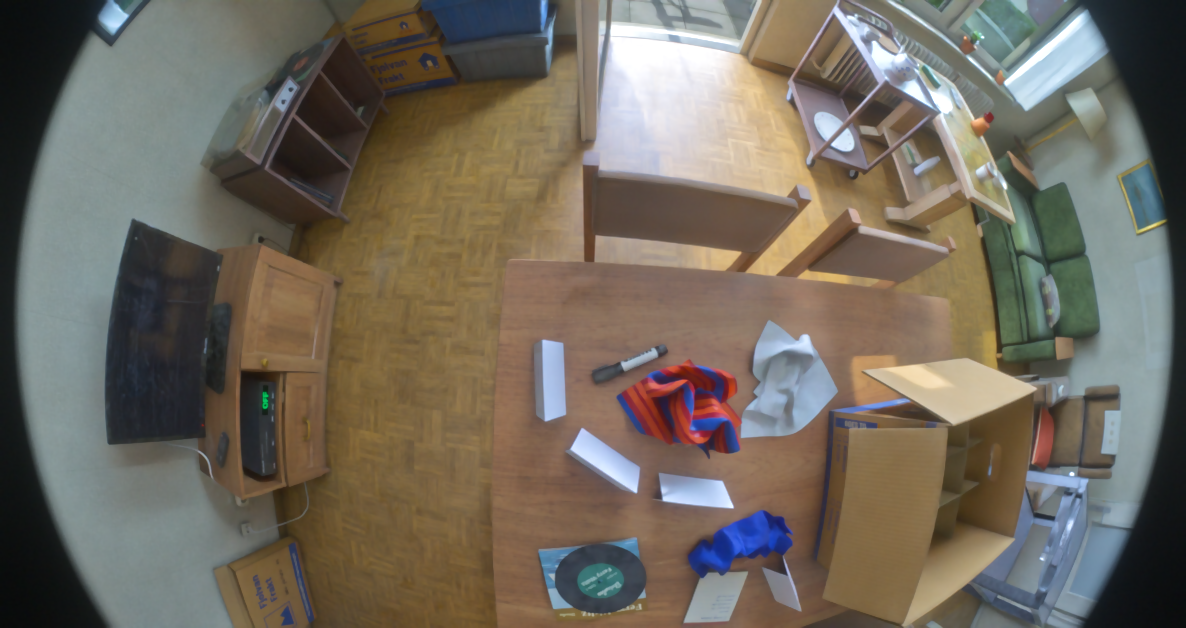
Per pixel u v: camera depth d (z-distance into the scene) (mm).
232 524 765
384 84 1464
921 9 761
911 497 286
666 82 1578
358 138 1352
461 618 1082
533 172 1458
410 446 1238
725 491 499
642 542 511
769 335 576
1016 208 1056
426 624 1062
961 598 936
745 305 587
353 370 1290
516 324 579
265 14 648
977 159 827
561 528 515
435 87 1572
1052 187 810
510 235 1401
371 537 1146
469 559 1150
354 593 1071
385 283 1362
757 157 1493
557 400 527
